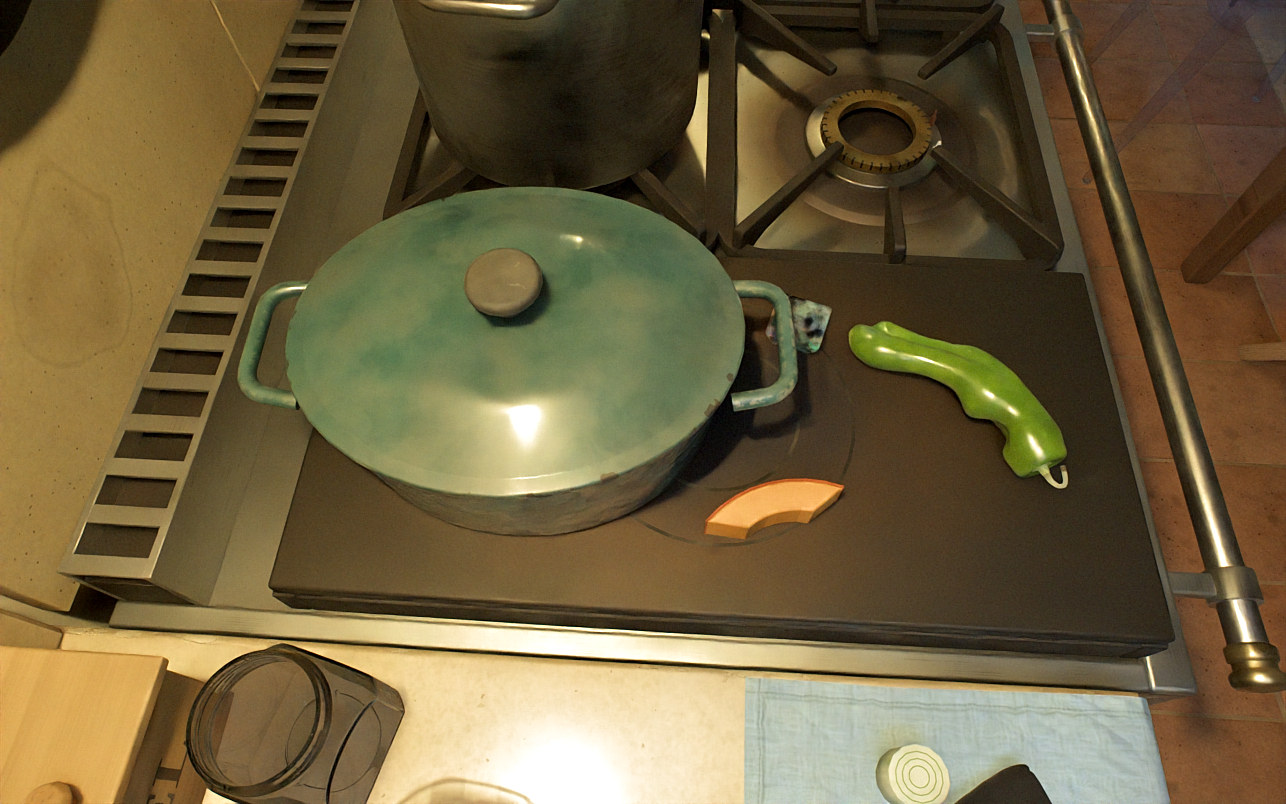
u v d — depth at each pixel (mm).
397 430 431
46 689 385
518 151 615
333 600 510
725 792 444
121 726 377
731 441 544
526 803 443
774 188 715
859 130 749
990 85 777
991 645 505
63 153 472
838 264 616
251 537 563
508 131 599
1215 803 1227
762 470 534
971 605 488
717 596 493
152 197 554
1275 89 1994
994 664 506
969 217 696
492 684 474
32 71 448
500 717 465
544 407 428
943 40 806
